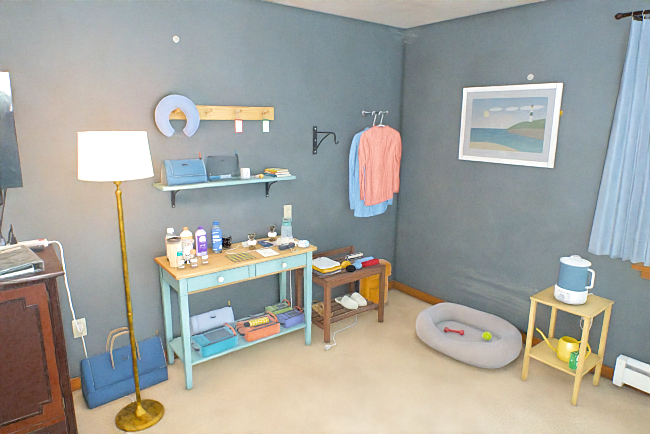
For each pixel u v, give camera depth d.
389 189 3.708
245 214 3.127
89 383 2.428
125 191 2.594
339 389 2.657
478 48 3.240
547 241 3.000
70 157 2.385
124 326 2.728
